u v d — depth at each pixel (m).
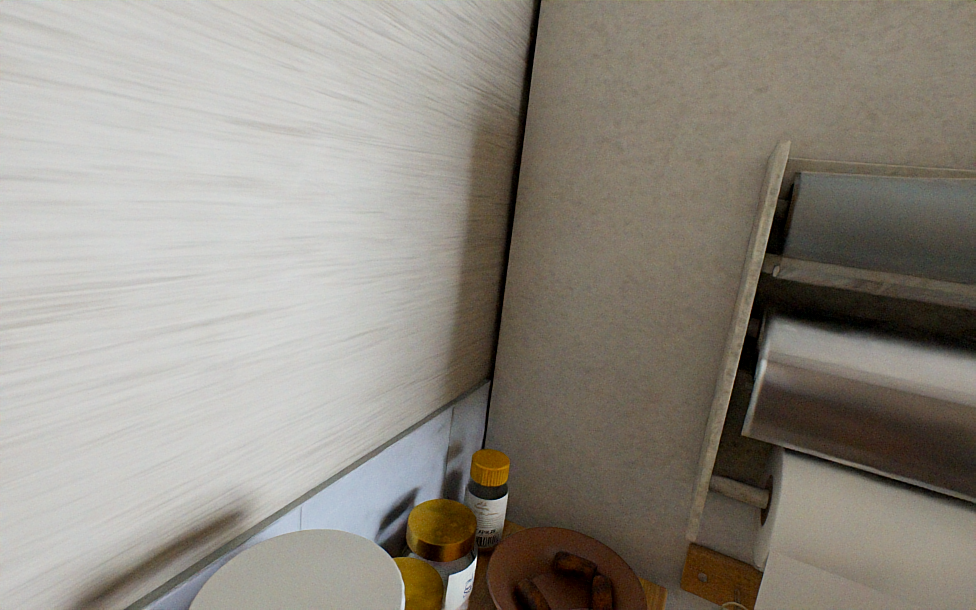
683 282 0.473
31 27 0.169
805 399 0.362
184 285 0.234
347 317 0.343
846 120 0.399
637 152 0.475
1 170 0.169
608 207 0.495
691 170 0.456
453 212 0.444
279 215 0.274
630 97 0.470
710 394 0.476
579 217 0.510
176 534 0.257
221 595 0.226
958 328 0.381
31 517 0.198
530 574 0.483
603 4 0.469
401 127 0.354
